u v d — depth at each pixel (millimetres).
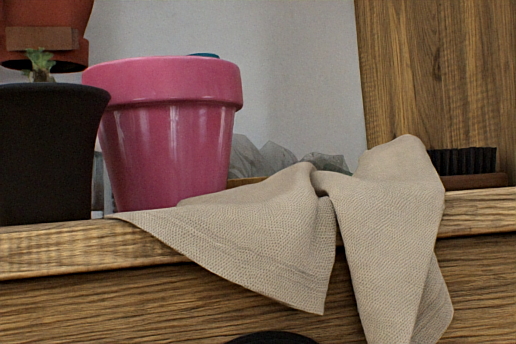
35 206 477
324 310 468
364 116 961
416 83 799
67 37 698
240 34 940
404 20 819
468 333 490
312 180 515
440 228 479
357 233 449
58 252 422
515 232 510
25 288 427
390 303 437
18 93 465
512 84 616
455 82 712
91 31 896
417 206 465
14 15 703
